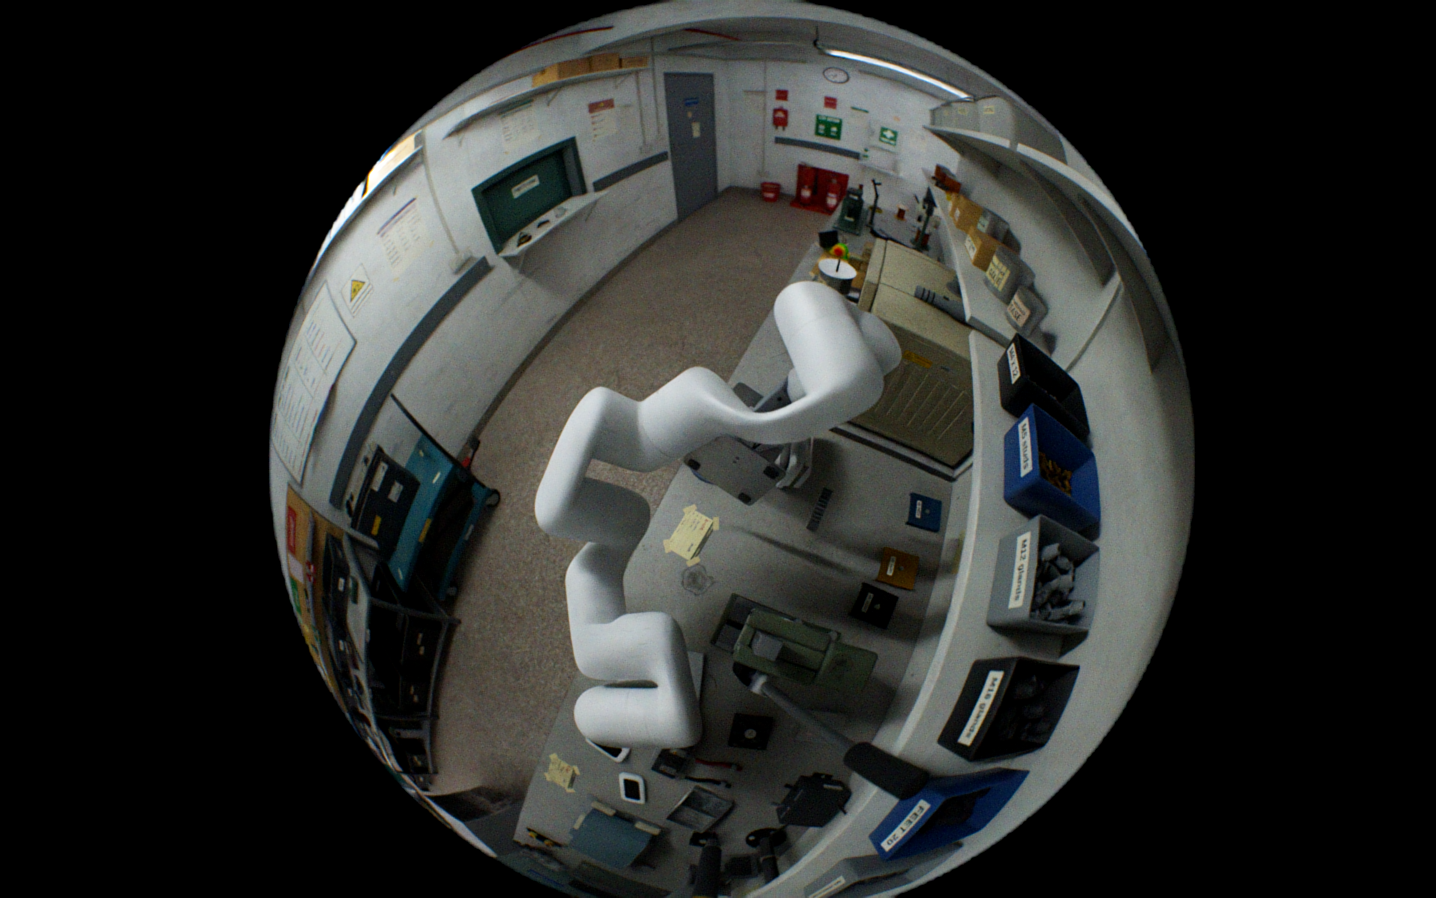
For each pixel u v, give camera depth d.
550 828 0.308
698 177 2.889
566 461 0.346
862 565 0.701
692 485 0.792
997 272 0.421
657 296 2.454
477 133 0.546
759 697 0.581
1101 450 0.231
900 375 0.629
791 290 0.292
